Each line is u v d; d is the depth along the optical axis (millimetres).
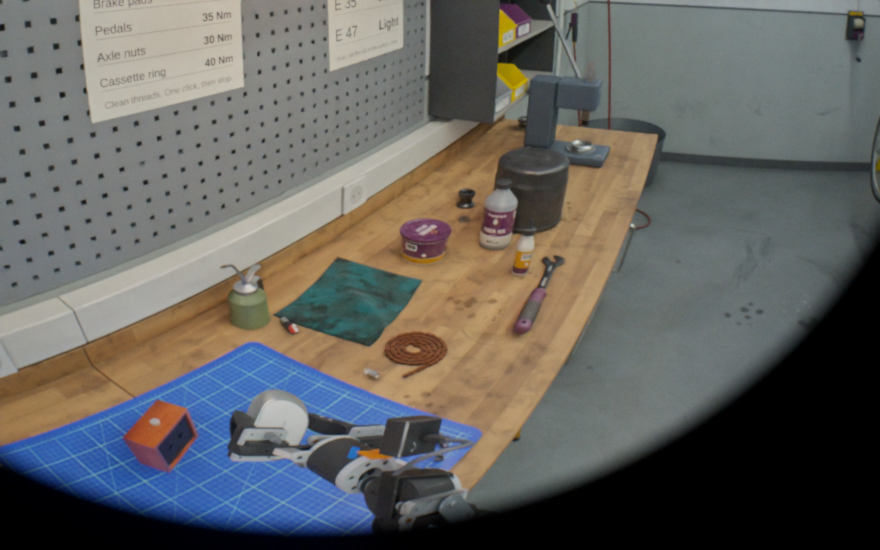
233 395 634
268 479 433
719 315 1424
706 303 1541
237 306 832
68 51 695
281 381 677
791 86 2609
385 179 1301
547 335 745
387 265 1071
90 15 720
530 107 1658
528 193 1146
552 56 1938
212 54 901
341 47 1183
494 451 463
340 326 843
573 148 1594
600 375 1290
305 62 1092
